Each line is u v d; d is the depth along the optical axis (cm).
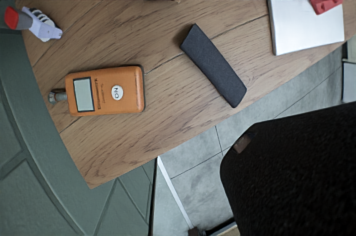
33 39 16.5
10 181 12.6
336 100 134.4
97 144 22.8
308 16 19.8
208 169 130.6
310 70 117.6
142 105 19.7
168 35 19.8
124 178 50.0
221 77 20.0
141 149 23.9
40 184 18.3
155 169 87.0
